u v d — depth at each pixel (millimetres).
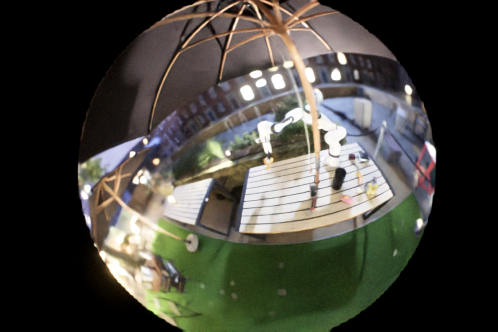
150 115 485
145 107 336
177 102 666
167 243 1788
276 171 1181
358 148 834
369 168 624
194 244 1512
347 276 389
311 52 511
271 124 812
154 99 394
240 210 997
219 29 164
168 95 492
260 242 1300
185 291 609
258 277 886
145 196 5613
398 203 432
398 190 524
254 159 1720
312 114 452
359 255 505
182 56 245
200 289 751
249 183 1223
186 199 1565
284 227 712
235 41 342
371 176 570
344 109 2944
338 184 646
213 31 163
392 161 813
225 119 6355
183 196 1692
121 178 762
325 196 732
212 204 2290
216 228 1756
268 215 845
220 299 603
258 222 832
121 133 192
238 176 2123
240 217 937
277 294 596
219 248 1417
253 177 1267
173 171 2584
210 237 1648
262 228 778
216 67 580
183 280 774
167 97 502
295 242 1111
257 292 687
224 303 535
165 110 618
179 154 9004
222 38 263
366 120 1538
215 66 558
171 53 156
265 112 5858
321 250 872
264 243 1268
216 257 1291
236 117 6229
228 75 816
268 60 830
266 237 1329
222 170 2015
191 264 1225
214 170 2022
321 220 617
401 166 604
